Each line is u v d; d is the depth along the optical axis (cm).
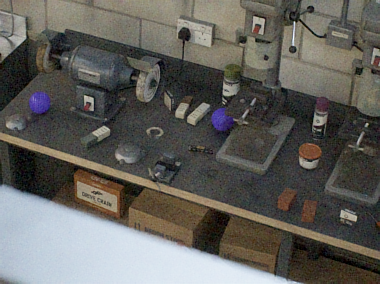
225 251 410.8
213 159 367.8
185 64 402.7
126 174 360.6
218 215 445.2
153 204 418.0
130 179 361.2
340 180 356.3
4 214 42.9
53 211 43.3
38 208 43.4
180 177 358.8
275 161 368.5
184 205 418.3
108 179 460.6
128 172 359.7
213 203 351.1
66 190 453.2
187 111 389.6
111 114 384.6
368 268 426.0
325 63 377.7
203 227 418.0
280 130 379.1
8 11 427.6
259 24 332.8
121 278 40.2
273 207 347.9
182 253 41.5
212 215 424.6
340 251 427.2
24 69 438.1
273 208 347.4
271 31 333.5
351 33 360.2
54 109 388.4
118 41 412.9
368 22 312.8
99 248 41.6
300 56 381.1
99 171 371.7
